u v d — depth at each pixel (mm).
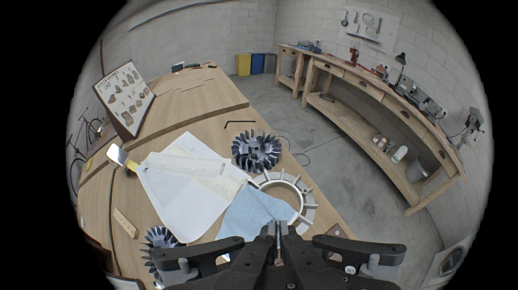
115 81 176
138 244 121
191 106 464
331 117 1650
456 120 453
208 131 373
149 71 1621
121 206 155
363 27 1013
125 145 285
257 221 128
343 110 1705
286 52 1896
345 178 1266
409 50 693
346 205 1068
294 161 332
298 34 2063
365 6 748
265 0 1765
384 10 579
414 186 936
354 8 889
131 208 168
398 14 461
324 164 1362
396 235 820
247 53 2725
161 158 283
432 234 678
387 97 897
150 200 203
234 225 176
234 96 531
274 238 82
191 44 1861
